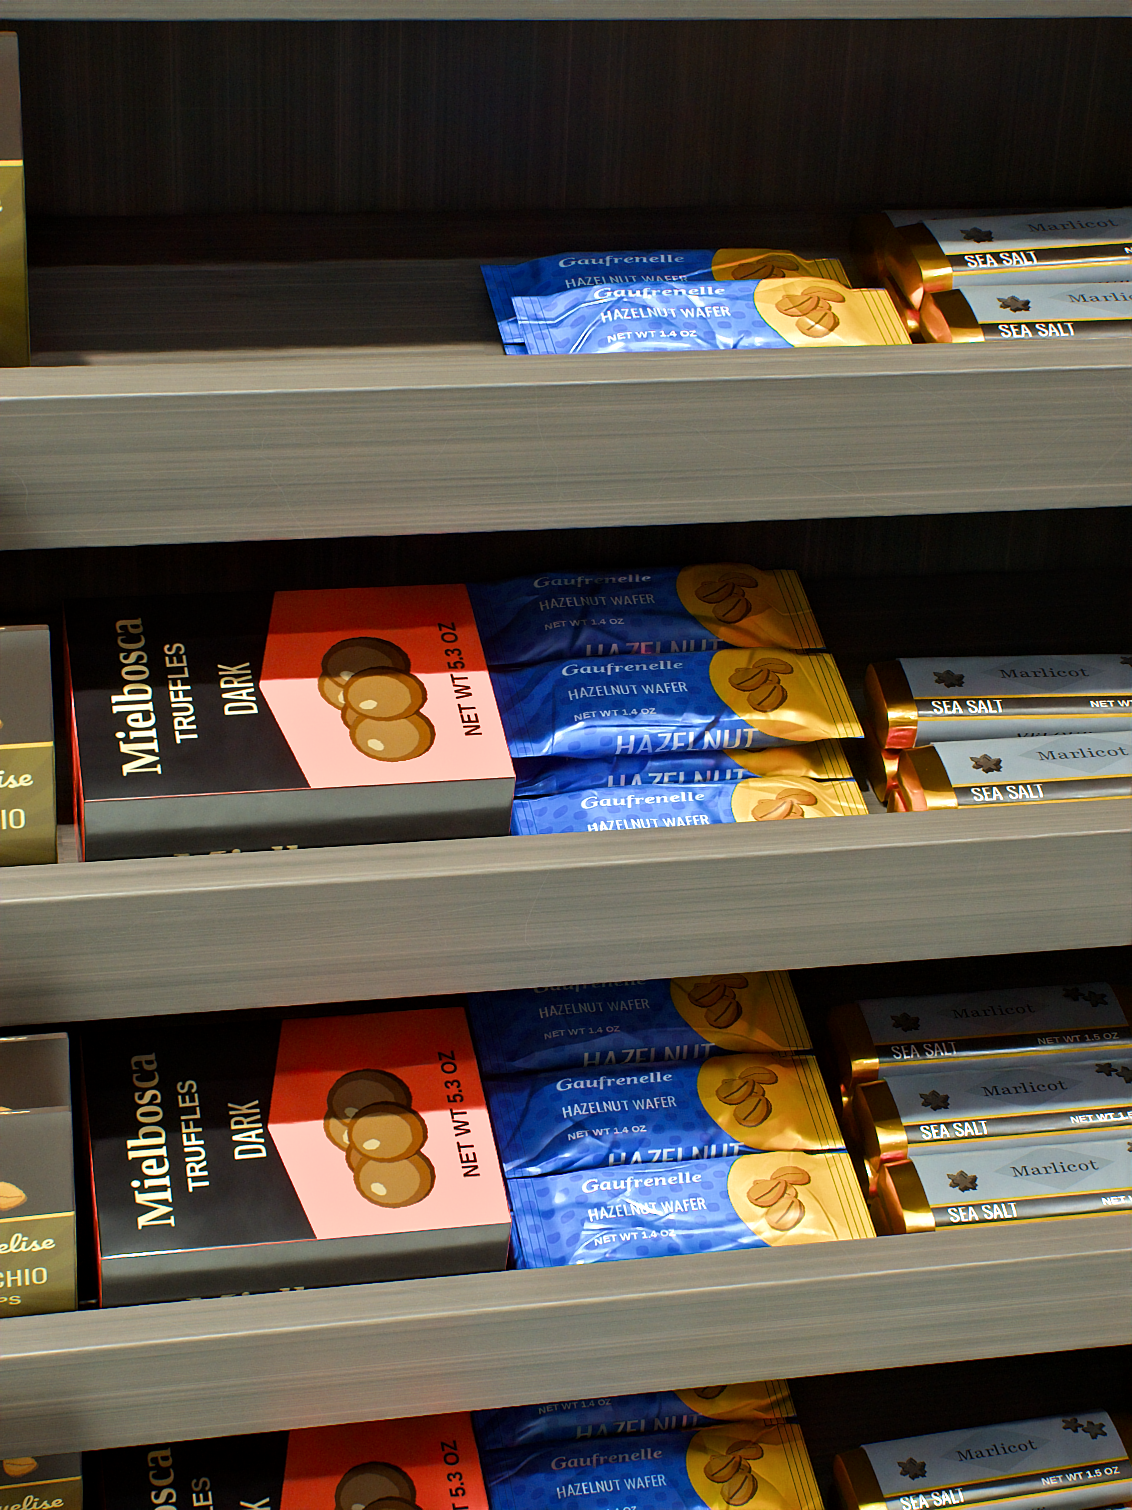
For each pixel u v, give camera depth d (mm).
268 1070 956
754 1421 1094
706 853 892
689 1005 1030
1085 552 1083
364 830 877
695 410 851
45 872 858
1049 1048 1034
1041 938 945
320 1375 927
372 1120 944
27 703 825
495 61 954
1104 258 919
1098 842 919
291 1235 907
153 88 935
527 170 973
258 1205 914
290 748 874
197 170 950
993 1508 1052
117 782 855
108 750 865
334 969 892
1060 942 949
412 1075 961
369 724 885
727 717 945
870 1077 1022
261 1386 925
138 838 862
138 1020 1047
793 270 931
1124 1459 1068
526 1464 1047
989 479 891
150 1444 1003
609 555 1042
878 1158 995
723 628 979
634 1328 942
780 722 948
